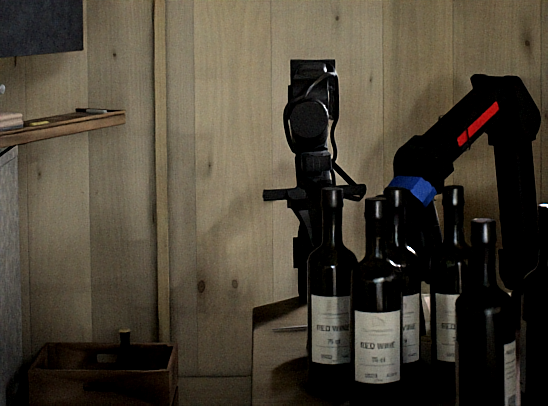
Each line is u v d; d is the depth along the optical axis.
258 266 3.969
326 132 2.140
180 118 3.953
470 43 3.947
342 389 1.863
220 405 3.965
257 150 3.957
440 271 1.863
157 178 3.944
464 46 3.948
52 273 3.967
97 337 3.974
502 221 2.212
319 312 1.863
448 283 1.857
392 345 1.768
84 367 3.899
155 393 3.610
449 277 1.856
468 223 3.966
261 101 3.952
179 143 3.955
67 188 3.959
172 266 3.968
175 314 3.973
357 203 3.963
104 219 3.962
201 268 3.968
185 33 3.944
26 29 3.178
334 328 1.858
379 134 3.956
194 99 3.952
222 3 3.942
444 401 1.843
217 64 3.948
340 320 1.858
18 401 3.817
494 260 1.604
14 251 3.806
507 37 3.948
